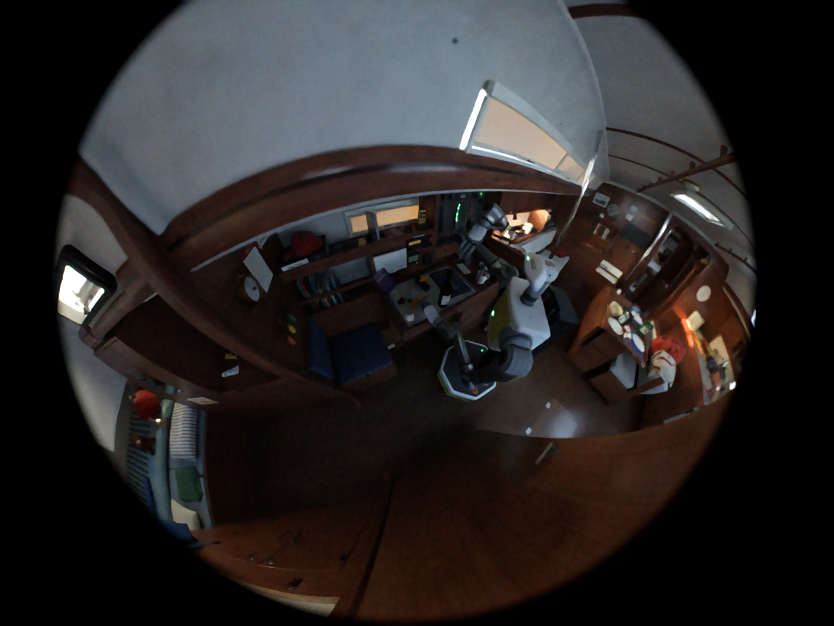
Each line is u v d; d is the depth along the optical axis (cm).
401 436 88.4
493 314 69.3
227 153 12.2
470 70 14.7
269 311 50.6
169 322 25.0
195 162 9.0
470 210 114.6
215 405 41.4
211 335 20.7
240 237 21.6
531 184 53.0
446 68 14.4
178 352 25.2
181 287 13.9
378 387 122.7
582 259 183.0
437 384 123.4
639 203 68.0
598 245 149.2
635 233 84.0
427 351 151.1
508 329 48.1
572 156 44.9
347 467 65.0
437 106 21.7
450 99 20.6
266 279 55.3
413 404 110.1
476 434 77.1
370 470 65.1
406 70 14.0
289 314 64.0
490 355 94.7
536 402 92.0
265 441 65.0
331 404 106.6
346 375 92.7
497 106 22.2
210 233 16.8
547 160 46.0
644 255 75.5
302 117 15.2
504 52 9.8
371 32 6.9
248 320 35.9
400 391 119.9
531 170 47.3
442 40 9.1
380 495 46.7
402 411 105.5
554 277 37.3
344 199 28.8
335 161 23.1
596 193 126.5
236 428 55.9
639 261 84.5
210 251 18.5
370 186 29.3
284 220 25.3
